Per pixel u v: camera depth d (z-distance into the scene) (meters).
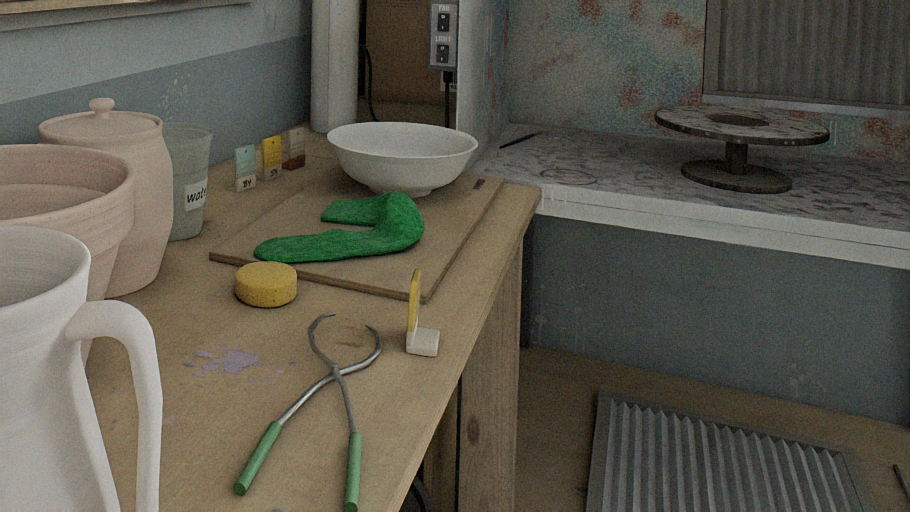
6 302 0.450
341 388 0.677
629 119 1.767
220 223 1.105
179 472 0.579
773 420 1.744
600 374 1.924
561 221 2.052
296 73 1.730
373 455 0.602
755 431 1.668
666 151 1.624
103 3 1.005
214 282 0.909
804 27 1.632
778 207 1.272
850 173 1.480
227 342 0.771
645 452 1.604
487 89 1.601
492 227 1.104
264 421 0.643
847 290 1.793
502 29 1.737
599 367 1.956
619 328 2.006
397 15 1.995
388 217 1.022
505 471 1.302
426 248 0.991
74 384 0.397
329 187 1.240
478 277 0.934
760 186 1.348
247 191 1.252
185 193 1.027
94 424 0.413
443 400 0.686
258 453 0.587
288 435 0.625
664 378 1.910
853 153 1.592
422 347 0.753
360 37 2.106
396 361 0.740
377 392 0.688
